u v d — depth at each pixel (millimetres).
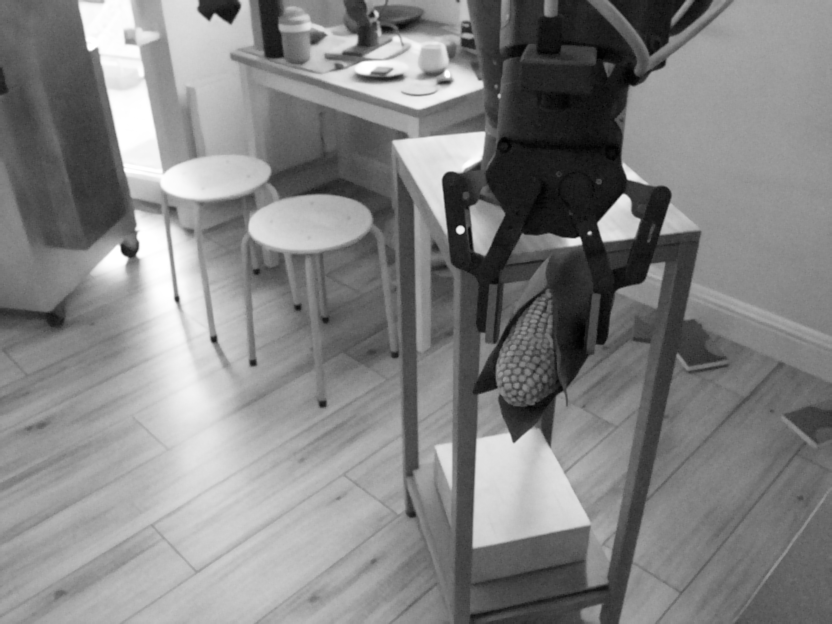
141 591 1629
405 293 1463
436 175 1203
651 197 456
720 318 2352
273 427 2058
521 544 1426
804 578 539
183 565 1685
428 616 1573
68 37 2182
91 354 2340
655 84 2210
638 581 1635
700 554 1690
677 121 2209
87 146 2330
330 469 1927
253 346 2245
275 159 3030
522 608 1430
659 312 1131
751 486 1854
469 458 1172
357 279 2684
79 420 2089
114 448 1996
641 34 447
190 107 2741
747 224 2185
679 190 2294
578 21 425
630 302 2539
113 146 2602
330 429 2049
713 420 2054
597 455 1953
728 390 2157
